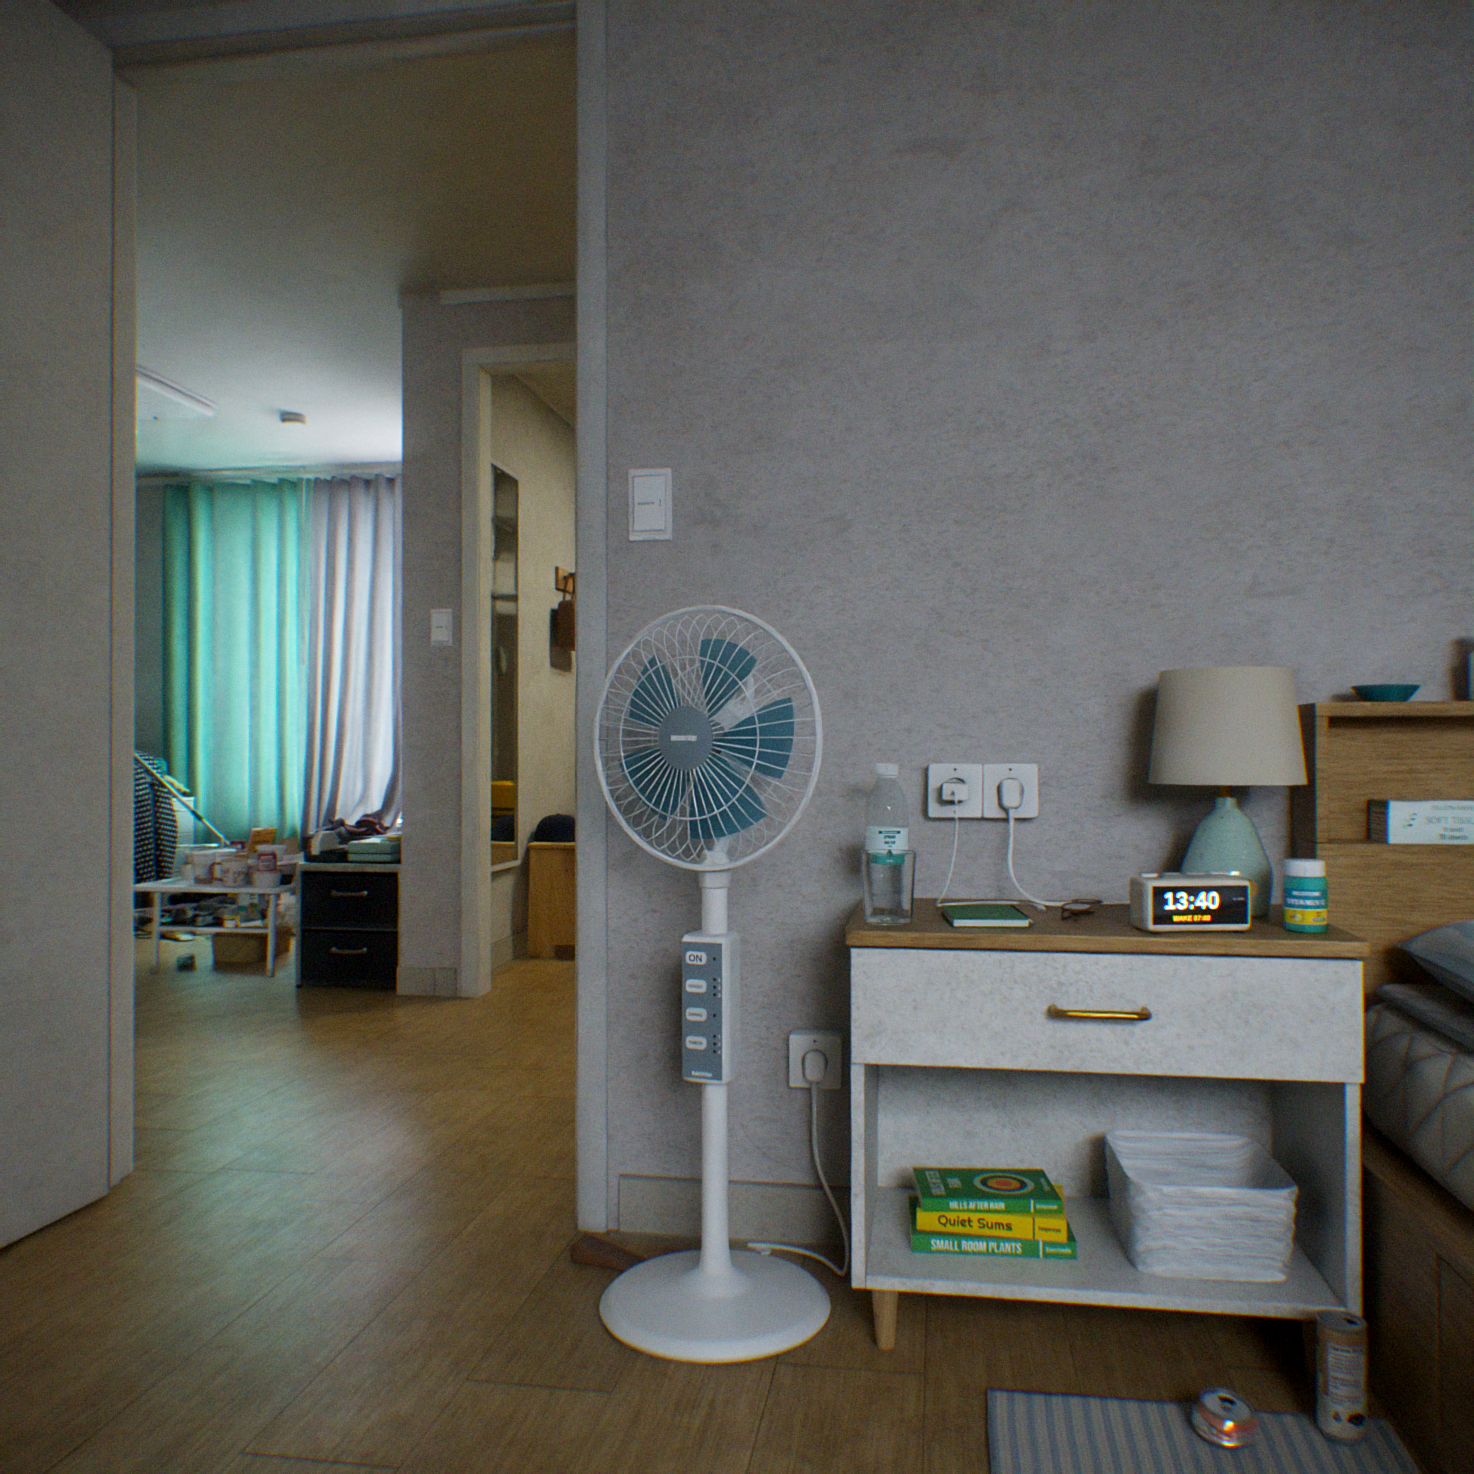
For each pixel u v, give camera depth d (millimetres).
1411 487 1850
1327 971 1497
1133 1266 1631
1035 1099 1900
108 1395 1514
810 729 1994
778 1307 1681
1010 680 1943
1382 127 1862
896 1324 1699
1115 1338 1657
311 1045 3328
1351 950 1489
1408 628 1848
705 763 1669
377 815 6272
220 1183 2260
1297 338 1878
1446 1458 1305
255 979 4303
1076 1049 1544
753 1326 1630
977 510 1954
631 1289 1741
